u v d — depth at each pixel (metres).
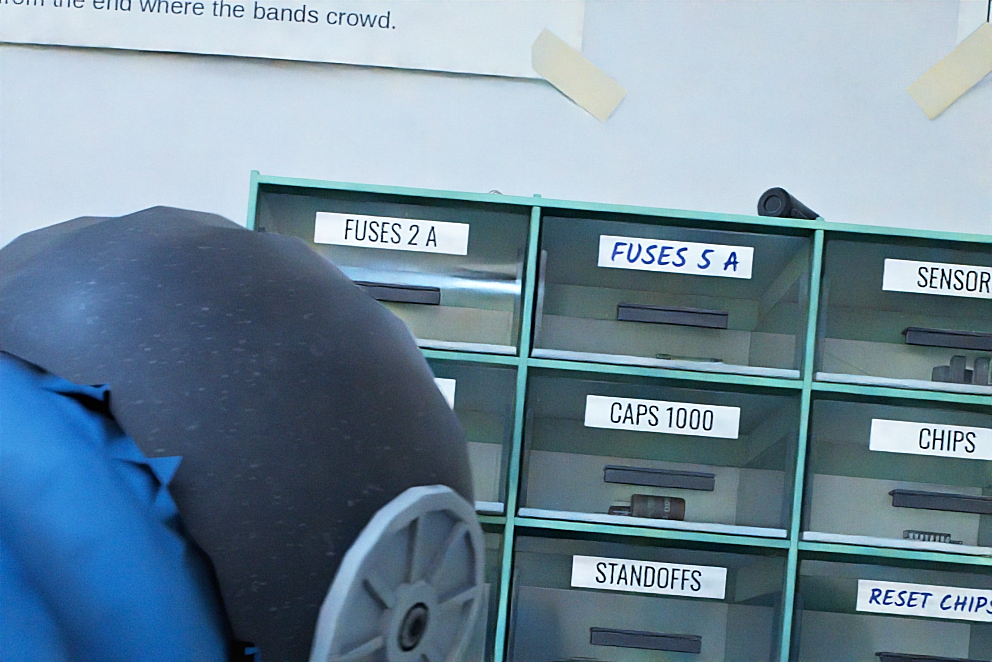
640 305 0.838
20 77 1.117
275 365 0.285
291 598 0.283
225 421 0.279
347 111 1.115
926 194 1.110
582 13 1.111
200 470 0.277
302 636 0.285
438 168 1.114
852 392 0.852
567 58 1.110
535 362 0.853
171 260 0.291
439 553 0.307
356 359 0.295
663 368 0.855
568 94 1.110
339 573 0.286
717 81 1.112
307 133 1.115
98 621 0.256
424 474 0.299
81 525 0.255
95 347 0.281
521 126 1.113
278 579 0.281
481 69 1.109
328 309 0.298
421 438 0.301
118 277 0.289
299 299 0.294
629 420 0.849
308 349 0.290
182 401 0.278
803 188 1.111
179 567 0.267
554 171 1.113
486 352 0.854
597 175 1.113
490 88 1.114
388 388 0.297
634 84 1.113
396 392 0.299
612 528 0.852
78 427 0.265
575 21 1.110
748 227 0.859
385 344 0.305
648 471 0.838
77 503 0.256
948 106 1.111
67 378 0.278
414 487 0.297
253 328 0.286
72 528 0.255
